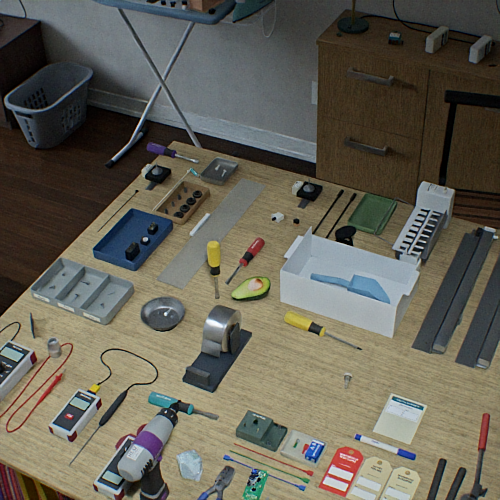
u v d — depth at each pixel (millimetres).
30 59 4233
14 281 3405
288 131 3952
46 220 3698
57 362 1998
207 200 2454
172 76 4071
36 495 2142
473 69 3000
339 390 1912
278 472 1750
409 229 2246
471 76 2983
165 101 4194
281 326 2068
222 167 2570
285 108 3877
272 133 3991
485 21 3157
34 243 3582
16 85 4195
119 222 2350
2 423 1862
